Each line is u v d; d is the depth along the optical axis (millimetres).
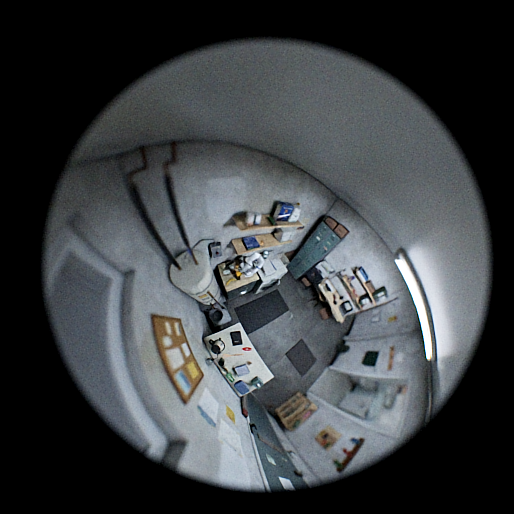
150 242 468
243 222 913
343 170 199
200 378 356
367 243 1303
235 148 384
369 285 1287
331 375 1336
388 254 966
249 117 74
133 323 153
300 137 126
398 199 76
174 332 452
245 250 1180
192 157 298
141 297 274
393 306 1348
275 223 1014
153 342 219
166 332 365
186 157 275
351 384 1056
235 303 2006
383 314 1532
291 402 825
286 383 1172
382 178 75
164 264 680
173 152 187
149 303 329
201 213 702
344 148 83
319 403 598
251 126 119
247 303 2090
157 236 382
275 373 1301
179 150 209
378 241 1095
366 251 1360
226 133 176
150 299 352
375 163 57
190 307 1038
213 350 747
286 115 54
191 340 641
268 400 850
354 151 71
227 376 672
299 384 1173
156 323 314
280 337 1836
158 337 271
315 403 636
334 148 105
